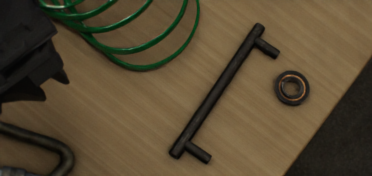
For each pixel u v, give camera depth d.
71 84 0.822
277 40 0.868
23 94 0.582
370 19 0.891
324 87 0.858
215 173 0.813
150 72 0.837
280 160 0.827
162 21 0.857
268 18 0.875
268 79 0.853
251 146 0.827
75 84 0.822
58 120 0.808
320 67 0.865
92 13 0.820
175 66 0.843
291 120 0.842
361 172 1.771
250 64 0.855
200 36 0.857
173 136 0.819
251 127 0.833
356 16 0.890
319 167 1.762
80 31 0.828
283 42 0.868
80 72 0.827
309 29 0.877
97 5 0.852
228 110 0.836
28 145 0.796
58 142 0.790
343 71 0.867
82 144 0.804
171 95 0.833
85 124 0.811
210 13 0.867
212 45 0.856
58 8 0.817
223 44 0.858
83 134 0.807
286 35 0.871
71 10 0.828
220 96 0.839
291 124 0.840
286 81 0.850
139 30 0.850
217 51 0.855
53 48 0.514
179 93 0.834
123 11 0.854
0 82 0.505
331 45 0.875
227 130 0.829
